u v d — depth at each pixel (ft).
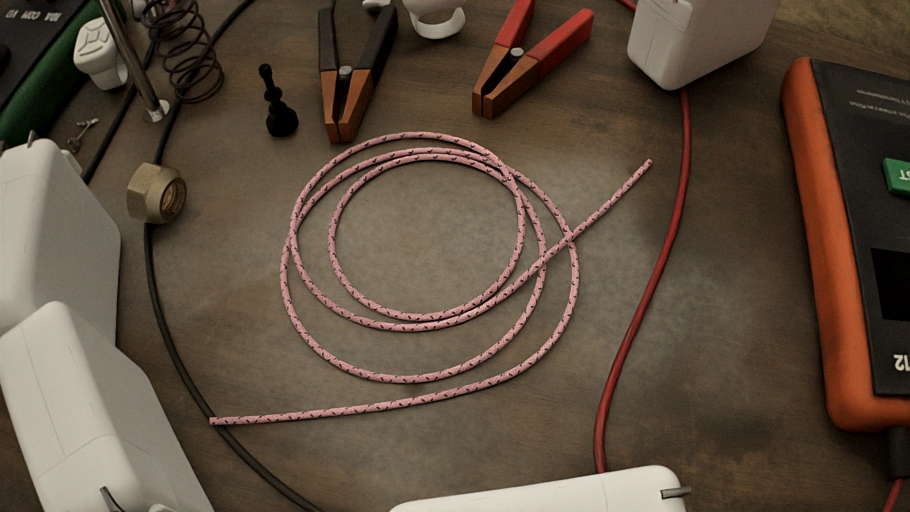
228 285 0.991
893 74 1.241
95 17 1.099
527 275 0.997
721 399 0.953
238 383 0.933
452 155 1.083
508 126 1.122
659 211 1.069
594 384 0.955
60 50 1.047
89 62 1.018
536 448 0.917
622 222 1.058
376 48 1.110
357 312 0.983
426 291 0.999
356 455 0.903
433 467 0.901
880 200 0.949
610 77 1.177
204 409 0.904
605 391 0.939
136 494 0.614
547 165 1.094
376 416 0.925
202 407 0.905
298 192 1.058
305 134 1.104
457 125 1.119
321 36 1.119
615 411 0.941
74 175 0.838
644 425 0.934
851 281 0.908
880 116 1.018
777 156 1.127
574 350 0.973
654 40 1.077
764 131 1.148
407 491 0.887
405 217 1.046
